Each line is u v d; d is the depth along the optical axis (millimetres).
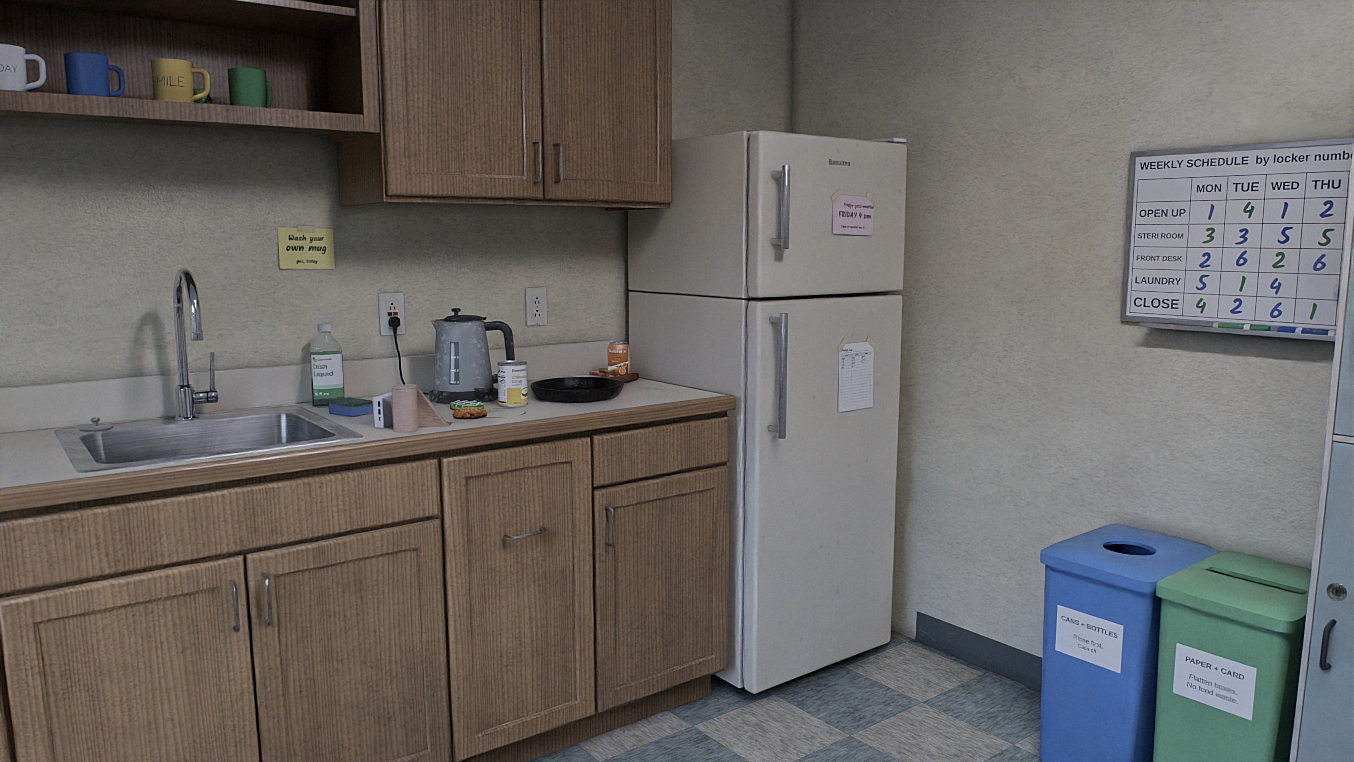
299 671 1987
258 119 2065
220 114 2017
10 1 2000
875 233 2817
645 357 3006
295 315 2470
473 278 2764
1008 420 2850
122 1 2020
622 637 2500
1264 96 2215
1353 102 2073
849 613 2948
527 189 2459
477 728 2265
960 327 2956
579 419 2314
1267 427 2278
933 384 3058
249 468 1859
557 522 2336
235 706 1907
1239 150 2257
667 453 2513
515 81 2411
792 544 2756
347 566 2025
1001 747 2520
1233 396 2334
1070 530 2720
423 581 2128
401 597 2108
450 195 2336
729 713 2712
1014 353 2813
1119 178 2513
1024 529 2840
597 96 2562
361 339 2584
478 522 2204
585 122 2549
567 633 2392
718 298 2700
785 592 2762
